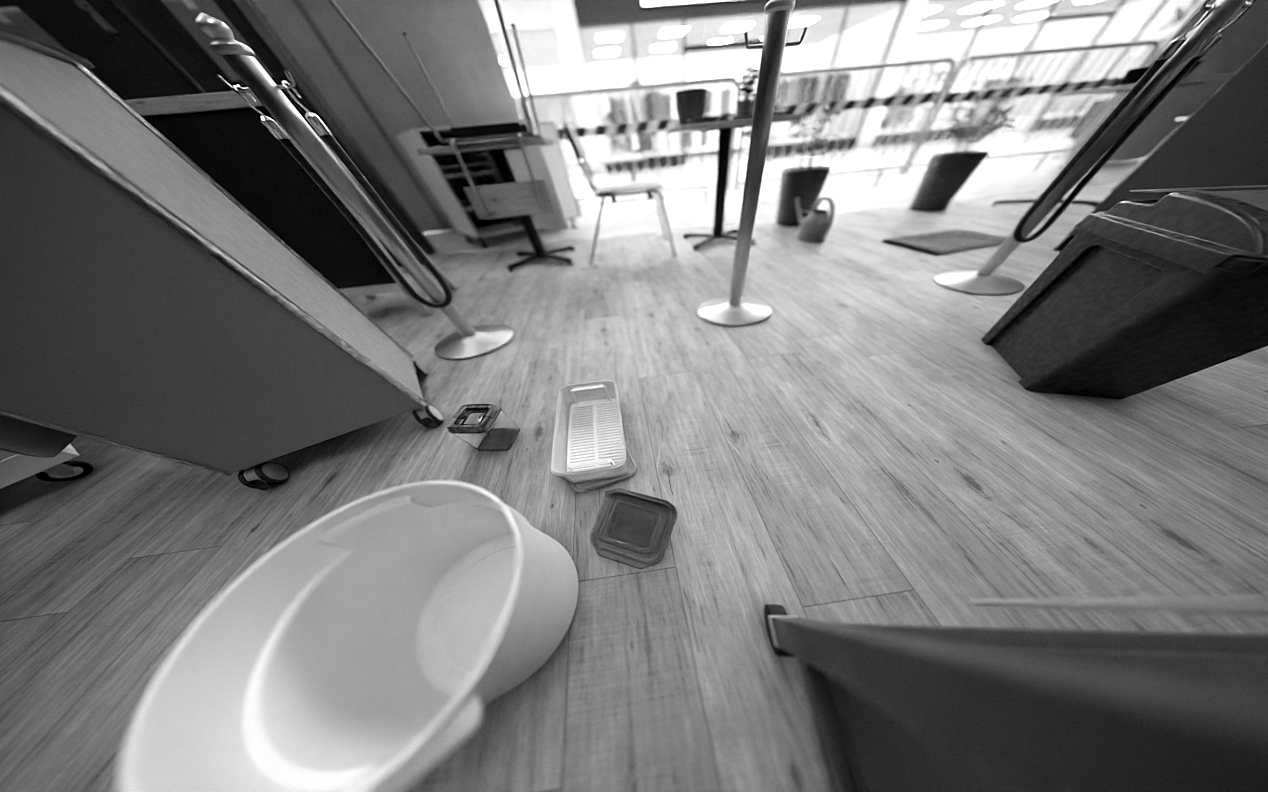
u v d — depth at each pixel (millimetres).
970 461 664
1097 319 686
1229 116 1081
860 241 1942
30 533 698
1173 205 585
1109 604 225
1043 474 628
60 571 621
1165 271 571
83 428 519
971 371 893
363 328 817
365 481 743
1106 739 81
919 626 322
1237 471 603
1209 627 431
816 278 1524
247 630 318
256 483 707
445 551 532
